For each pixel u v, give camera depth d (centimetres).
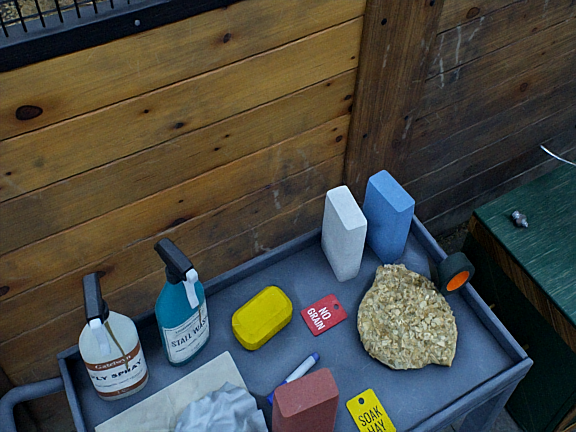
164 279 167.1
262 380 116.2
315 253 134.6
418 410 113.4
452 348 117.3
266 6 126.2
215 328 122.8
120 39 113.8
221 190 155.7
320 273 131.4
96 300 92.1
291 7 129.8
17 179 122.0
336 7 136.5
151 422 111.0
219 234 167.1
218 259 174.3
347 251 122.1
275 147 156.0
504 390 120.4
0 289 138.6
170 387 115.0
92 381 109.4
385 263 132.9
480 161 219.3
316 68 145.3
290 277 130.6
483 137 209.3
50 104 115.1
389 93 163.0
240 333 117.5
